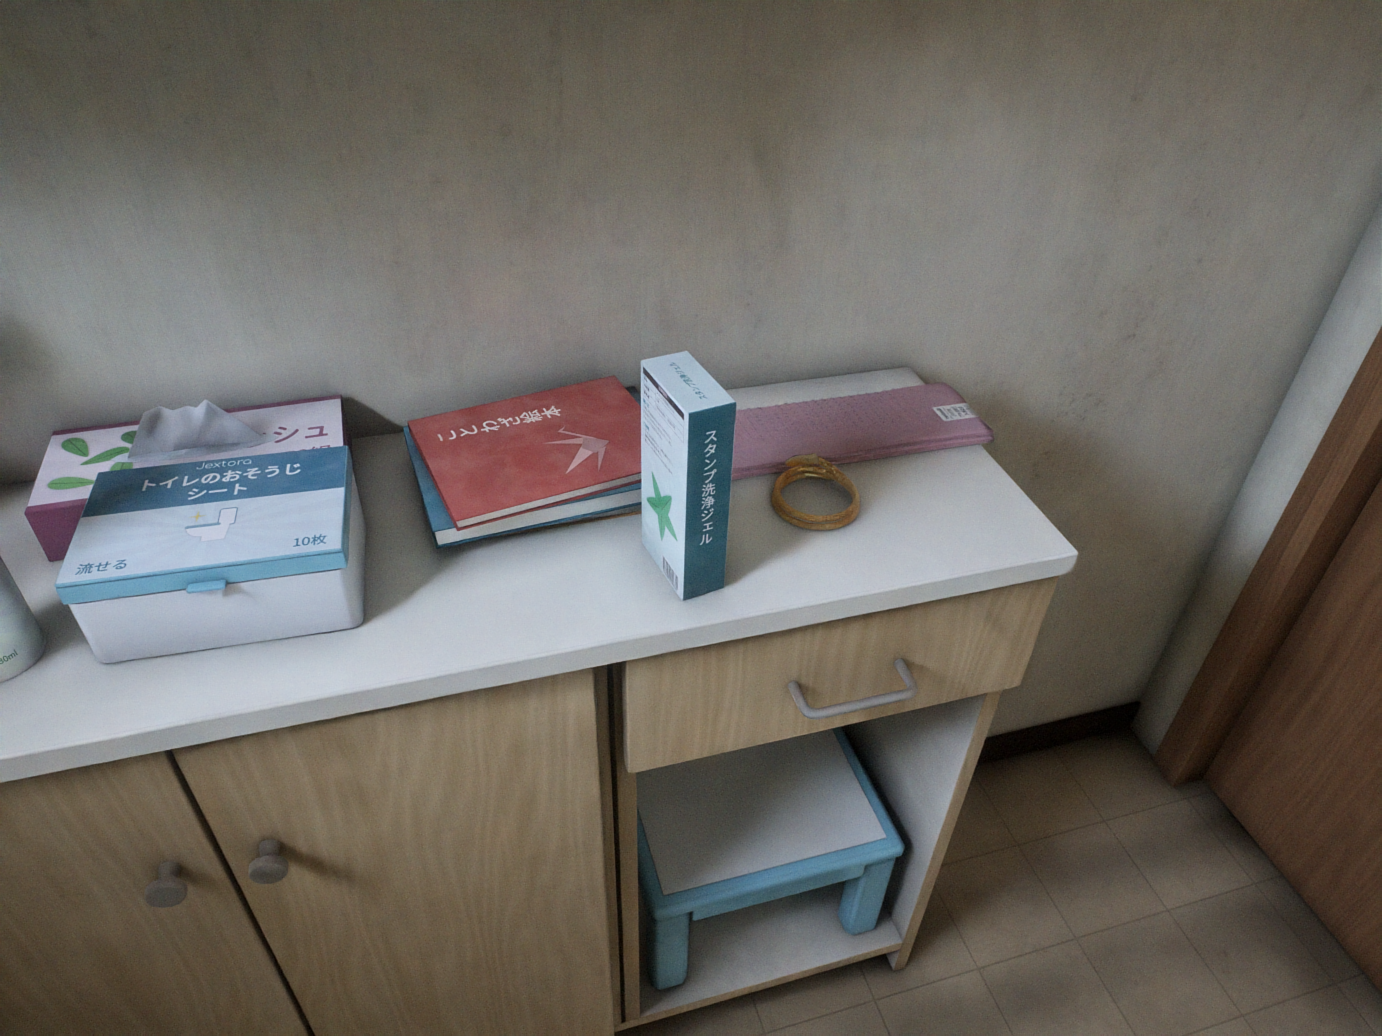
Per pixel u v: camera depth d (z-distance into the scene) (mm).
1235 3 920
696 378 697
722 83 828
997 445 1200
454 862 870
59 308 786
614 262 902
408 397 927
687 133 847
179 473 749
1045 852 1531
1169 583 1501
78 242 760
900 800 1254
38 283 770
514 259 872
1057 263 1052
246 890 810
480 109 785
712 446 688
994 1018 1328
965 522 864
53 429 846
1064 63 908
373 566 793
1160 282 1112
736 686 830
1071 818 1582
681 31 792
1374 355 1163
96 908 770
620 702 836
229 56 712
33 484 862
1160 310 1139
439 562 799
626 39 784
